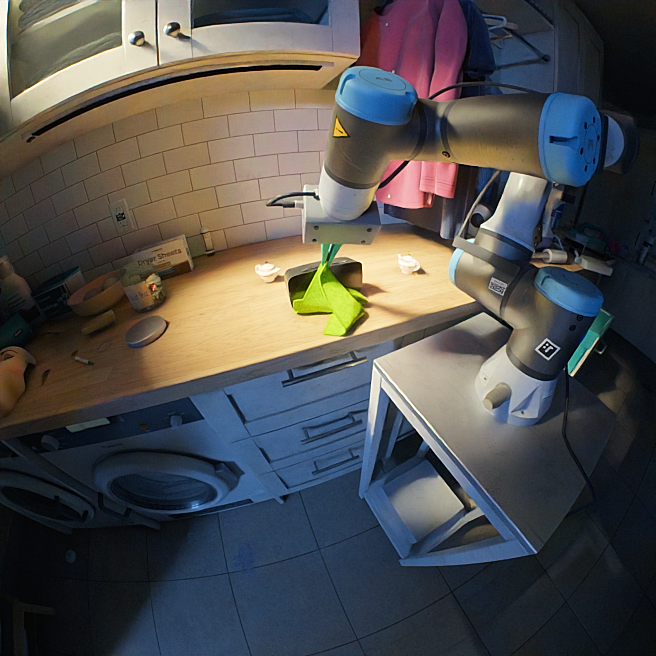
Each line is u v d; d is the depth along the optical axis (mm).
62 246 533
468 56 317
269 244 834
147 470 462
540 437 268
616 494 675
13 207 351
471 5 222
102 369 347
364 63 495
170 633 393
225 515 861
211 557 701
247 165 692
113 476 431
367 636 482
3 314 460
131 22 155
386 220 1010
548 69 491
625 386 1208
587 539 573
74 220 517
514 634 372
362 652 430
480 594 549
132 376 337
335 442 717
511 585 543
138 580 536
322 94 624
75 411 271
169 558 657
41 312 490
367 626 514
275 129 652
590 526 614
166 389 328
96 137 416
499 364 306
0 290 419
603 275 1742
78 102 222
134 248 679
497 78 715
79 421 283
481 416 310
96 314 510
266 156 697
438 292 525
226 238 810
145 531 727
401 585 636
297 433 607
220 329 437
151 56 228
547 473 226
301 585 649
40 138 248
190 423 488
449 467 288
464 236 595
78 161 425
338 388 569
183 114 510
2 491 272
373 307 480
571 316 197
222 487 632
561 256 682
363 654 423
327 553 757
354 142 163
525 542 171
